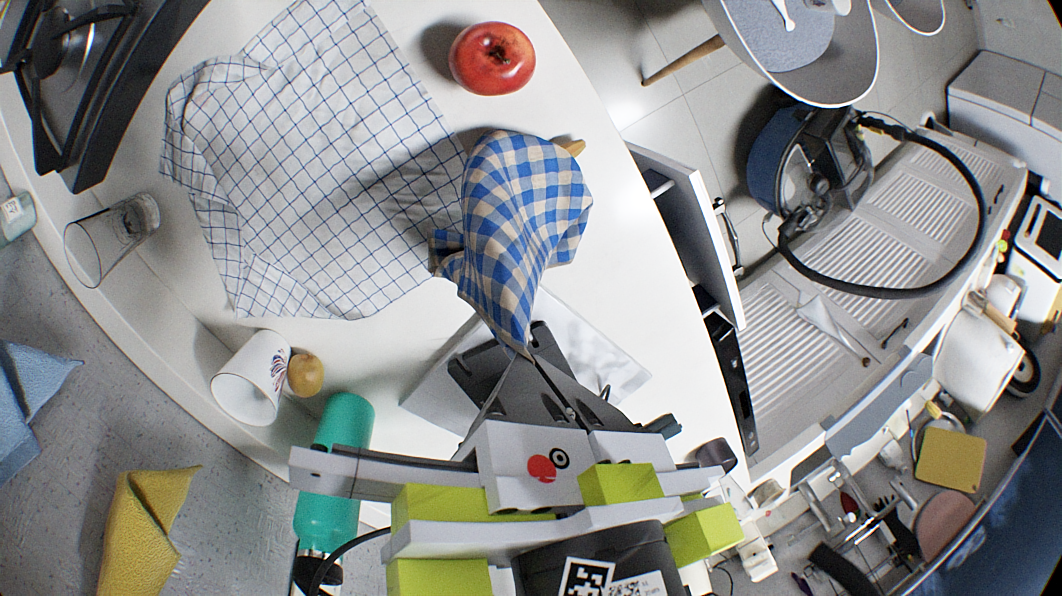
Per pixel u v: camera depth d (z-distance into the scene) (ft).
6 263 0.374
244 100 0.836
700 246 1.768
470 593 0.285
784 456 2.775
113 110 0.562
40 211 0.510
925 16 1.299
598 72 3.322
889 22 2.826
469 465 0.379
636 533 0.312
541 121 1.041
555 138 1.073
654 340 1.557
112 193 0.827
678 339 1.579
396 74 0.898
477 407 1.542
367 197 1.077
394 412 1.569
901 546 2.016
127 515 0.488
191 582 0.645
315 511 0.962
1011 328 1.634
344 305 1.256
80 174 0.582
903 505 2.421
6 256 0.375
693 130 3.741
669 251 1.335
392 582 0.281
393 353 1.399
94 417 0.640
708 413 1.944
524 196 1.044
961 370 2.279
